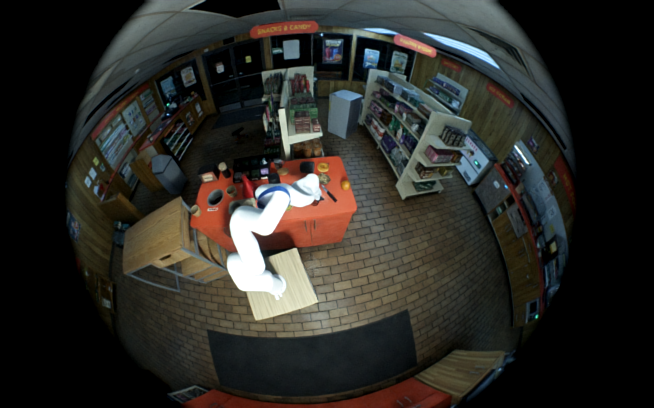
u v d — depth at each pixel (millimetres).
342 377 847
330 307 1406
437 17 449
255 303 723
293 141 1364
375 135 2970
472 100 2233
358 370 898
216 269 1343
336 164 1435
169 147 2249
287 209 1127
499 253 1520
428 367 728
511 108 1189
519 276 822
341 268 1680
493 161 1890
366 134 3286
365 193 2326
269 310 707
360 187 2392
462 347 746
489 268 1413
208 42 1875
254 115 3800
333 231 1469
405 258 1725
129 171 1929
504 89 1170
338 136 3185
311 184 823
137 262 594
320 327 1263
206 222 1037
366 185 2418
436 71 3019
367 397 540
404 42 1482
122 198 1041
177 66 2293
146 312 793
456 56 1672
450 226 1966
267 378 780
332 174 1360
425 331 1102
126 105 1423
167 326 840
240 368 805
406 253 1765
